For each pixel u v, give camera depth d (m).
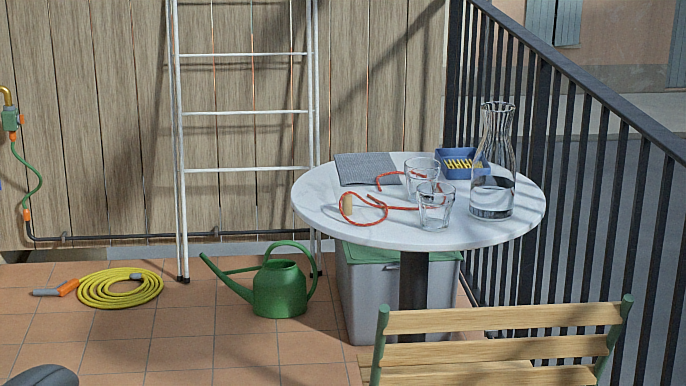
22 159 3.252
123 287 3.345
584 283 2.088
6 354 2.919
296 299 3.132
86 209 3.453
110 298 3.244
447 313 1.521
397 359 1.586
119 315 3.155
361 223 2.064
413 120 3.459
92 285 3.328
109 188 3.433
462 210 2.138
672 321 1.656
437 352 1.589
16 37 3.206
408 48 3.359
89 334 3.036
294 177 3.491
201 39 3.273
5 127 3.180
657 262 1.728
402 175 2.349
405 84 3.414
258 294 3.126
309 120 3.296
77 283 3.332
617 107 1.846
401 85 3.406
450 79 3.399
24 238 3.469
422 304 2.321
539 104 2.360
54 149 3.360
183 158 3.282
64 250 4.733
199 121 3.377
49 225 3.461
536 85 2.361
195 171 3.293
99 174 3.410
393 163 2.423
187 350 2.948
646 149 1.758
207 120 3.379
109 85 3.298
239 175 3.466
